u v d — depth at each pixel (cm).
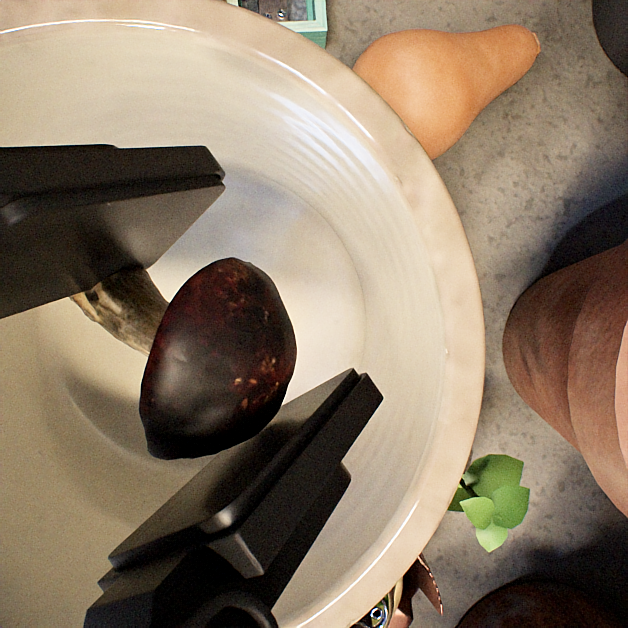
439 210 14.1
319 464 6.1
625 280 16.2
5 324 23.3
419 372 16.5
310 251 27.7
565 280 23.4
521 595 28.4
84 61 15.2
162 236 8.4
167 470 27.1
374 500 16.2
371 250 21.1
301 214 27.4
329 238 27.4
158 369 6.2
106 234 6.8
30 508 19.6
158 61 15.4
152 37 14.1
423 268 15.0
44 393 25.4
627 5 26.2
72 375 27.1
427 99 22.4
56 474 22.3
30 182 5.2
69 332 27.1
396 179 14.2
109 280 8.4
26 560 17.4
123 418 27.4
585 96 29.2
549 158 29.2
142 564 5.9
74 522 20.3
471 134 29.0
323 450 6.3
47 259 6.4
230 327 6.5
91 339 27.2
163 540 5.7
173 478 26.8
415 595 29.4
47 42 14.0
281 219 27.5
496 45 24.8
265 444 6.8
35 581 16.8
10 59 14.2
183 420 6.4
